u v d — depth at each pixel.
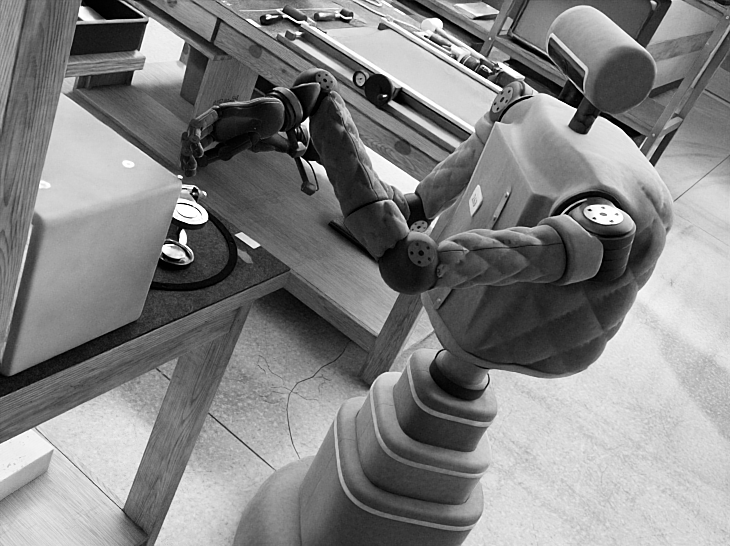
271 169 3.545
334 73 2.603
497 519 2.619
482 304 1.575
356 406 2.054
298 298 2.993
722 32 3.883
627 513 2.884
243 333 2.876
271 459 2.463
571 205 1.412
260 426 2.553
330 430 2.049
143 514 1.900
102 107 3.382
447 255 1.261
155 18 3.107
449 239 1.283
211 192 3.211
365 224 1.259
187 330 1.394
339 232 3.329
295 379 2.787
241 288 1.473
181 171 3.252
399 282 1.257
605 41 1.405
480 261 1.279
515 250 1.303
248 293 1.496
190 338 1.500
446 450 1.851
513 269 1.301
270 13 2.861
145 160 1.183
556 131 1.523
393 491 1.866
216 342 1.639
